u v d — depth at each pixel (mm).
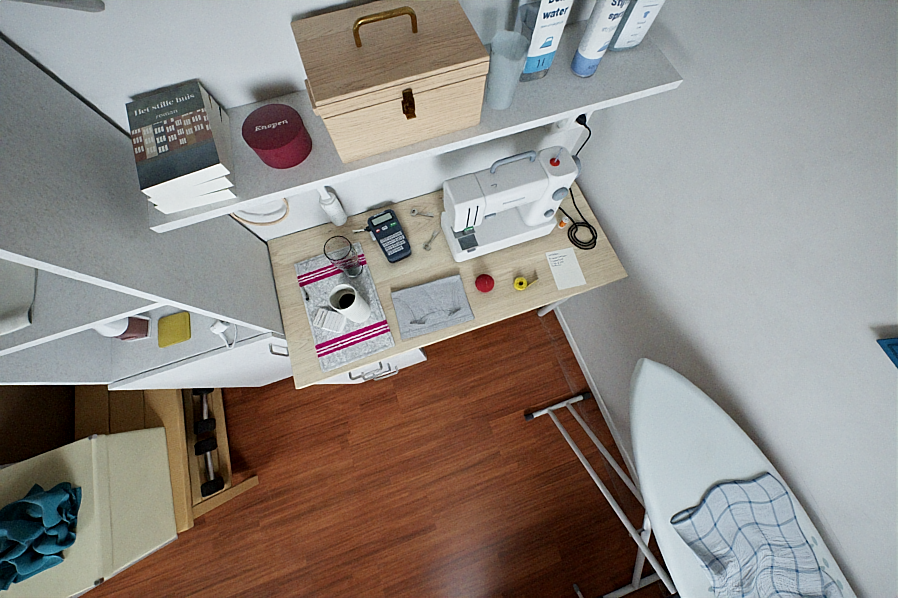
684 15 664
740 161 652
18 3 409
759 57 569
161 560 1427
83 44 467
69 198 445
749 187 652
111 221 500
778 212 617
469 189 783
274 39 541
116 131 571
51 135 448
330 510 1485
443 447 1566
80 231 445
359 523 1470
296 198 928
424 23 501
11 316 546
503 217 1004
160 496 1056
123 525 920
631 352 1223
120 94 541
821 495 713
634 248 1026
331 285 1013
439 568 1418
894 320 513
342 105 470
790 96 546
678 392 786
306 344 961
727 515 705
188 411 1493
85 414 1182
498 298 1005
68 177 453
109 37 469
